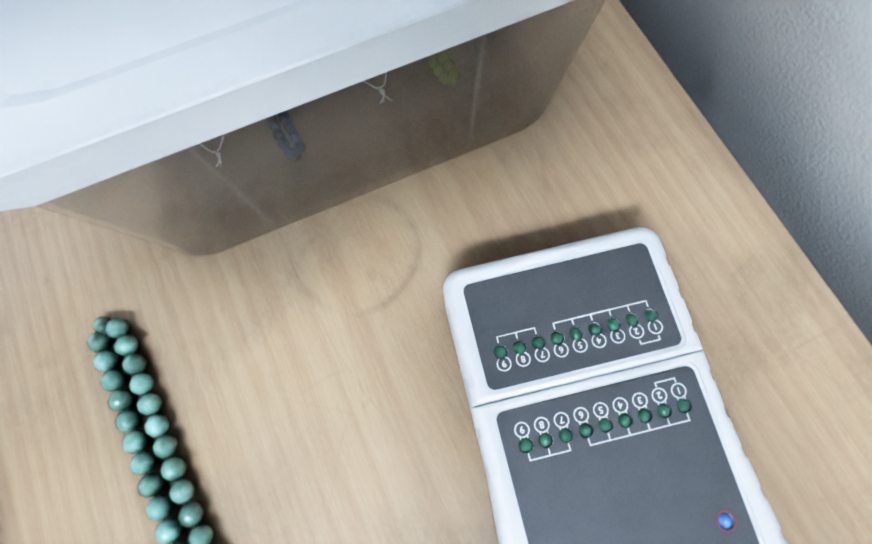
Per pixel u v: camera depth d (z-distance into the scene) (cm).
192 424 22.1
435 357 22.6
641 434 18.3
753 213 24.1
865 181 22.6
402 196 24.9
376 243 24.3
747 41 25.2
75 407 22.5
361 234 24.4
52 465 21.8
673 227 24.0
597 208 24.4
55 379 22.9
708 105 29.6
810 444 21.1
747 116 27.3
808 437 21.2
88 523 21.1
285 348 23.0
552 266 20.2
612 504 17.7
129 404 22.0
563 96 26.3
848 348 22.1
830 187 24.4
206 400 22.4
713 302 22.9
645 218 24.2
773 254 23.5
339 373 22.6
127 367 22.1
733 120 28.3
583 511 17.6
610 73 26.6
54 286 24.2
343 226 24.6
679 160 25.0
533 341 19.4
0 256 24.7
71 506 21.3
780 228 23.8
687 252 23.6
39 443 22.1
